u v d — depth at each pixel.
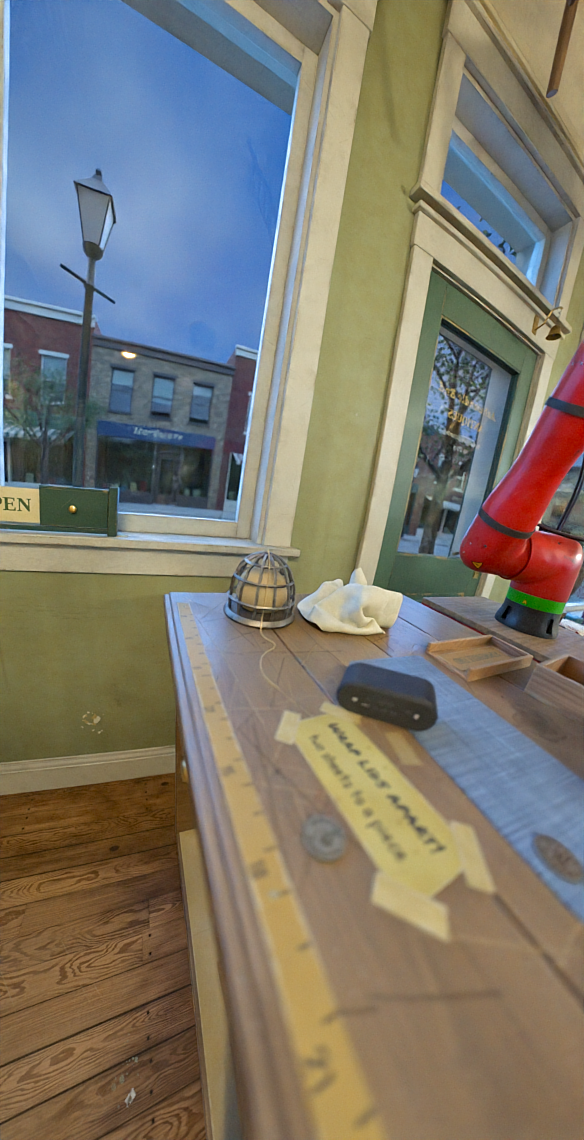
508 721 0.318
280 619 0.514
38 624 0.774
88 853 0.764
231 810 0.189
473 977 0.114
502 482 0.555
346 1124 0.076
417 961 0.119
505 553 0.589
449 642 0.487
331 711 0.312
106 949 0.576
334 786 0.219
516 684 0.405
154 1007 0.503
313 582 1.080
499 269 0.928
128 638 0.890
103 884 0.699
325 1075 0.085
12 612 0.738
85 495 0.709
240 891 0.143
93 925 0.612
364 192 0.718
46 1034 0.442
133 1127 0.370
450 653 0.474
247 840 0.171
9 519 0.661
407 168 0.734
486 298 0.962
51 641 0.802
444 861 0.166
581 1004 0.106
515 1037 0.096
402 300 0.866
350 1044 0.093
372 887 0.151
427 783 0.228
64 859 0.735
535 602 0.625
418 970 0.116
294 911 0.136
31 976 0.508
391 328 0.888
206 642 0.424
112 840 0.814
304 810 0.197
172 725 1.048
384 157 0.702
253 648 0.428
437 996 0.108
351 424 0.946
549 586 0.604
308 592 1.085
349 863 0.164
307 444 0.914
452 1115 0.079
